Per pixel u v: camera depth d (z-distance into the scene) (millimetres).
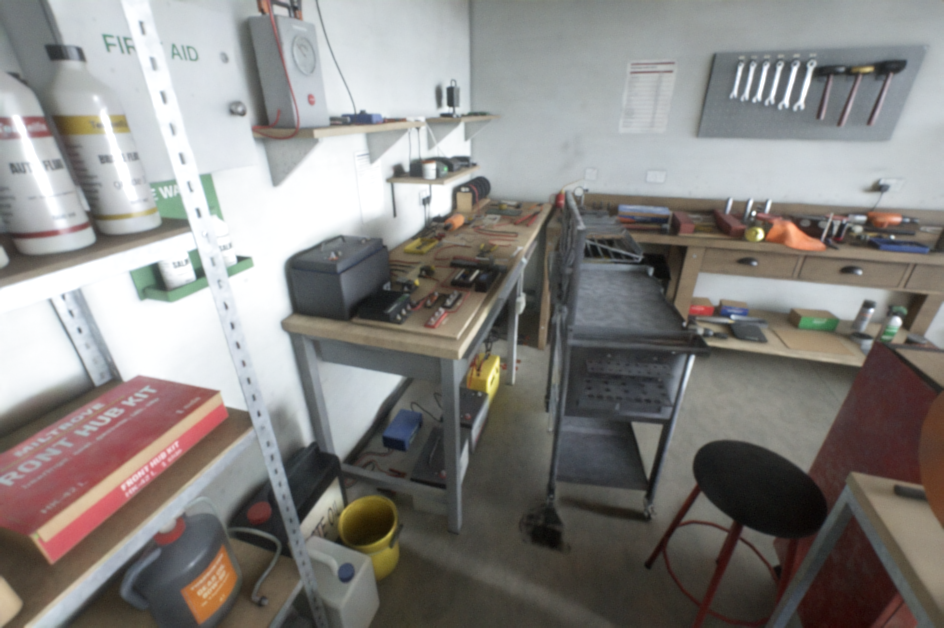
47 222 473
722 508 1094
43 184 462
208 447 722
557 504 1789
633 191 2888
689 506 1328
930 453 651
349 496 1832
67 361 839
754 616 1393
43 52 689
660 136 2699
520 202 3123
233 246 1187
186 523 838
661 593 1461
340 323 1389
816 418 2271
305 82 1170
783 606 918
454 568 1544
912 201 2455
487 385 2221
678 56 2494
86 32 695
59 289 464
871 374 1100
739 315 2815
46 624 494
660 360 1405
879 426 1047
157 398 749
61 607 507
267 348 1368
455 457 1476
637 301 1640
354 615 1258
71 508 549
